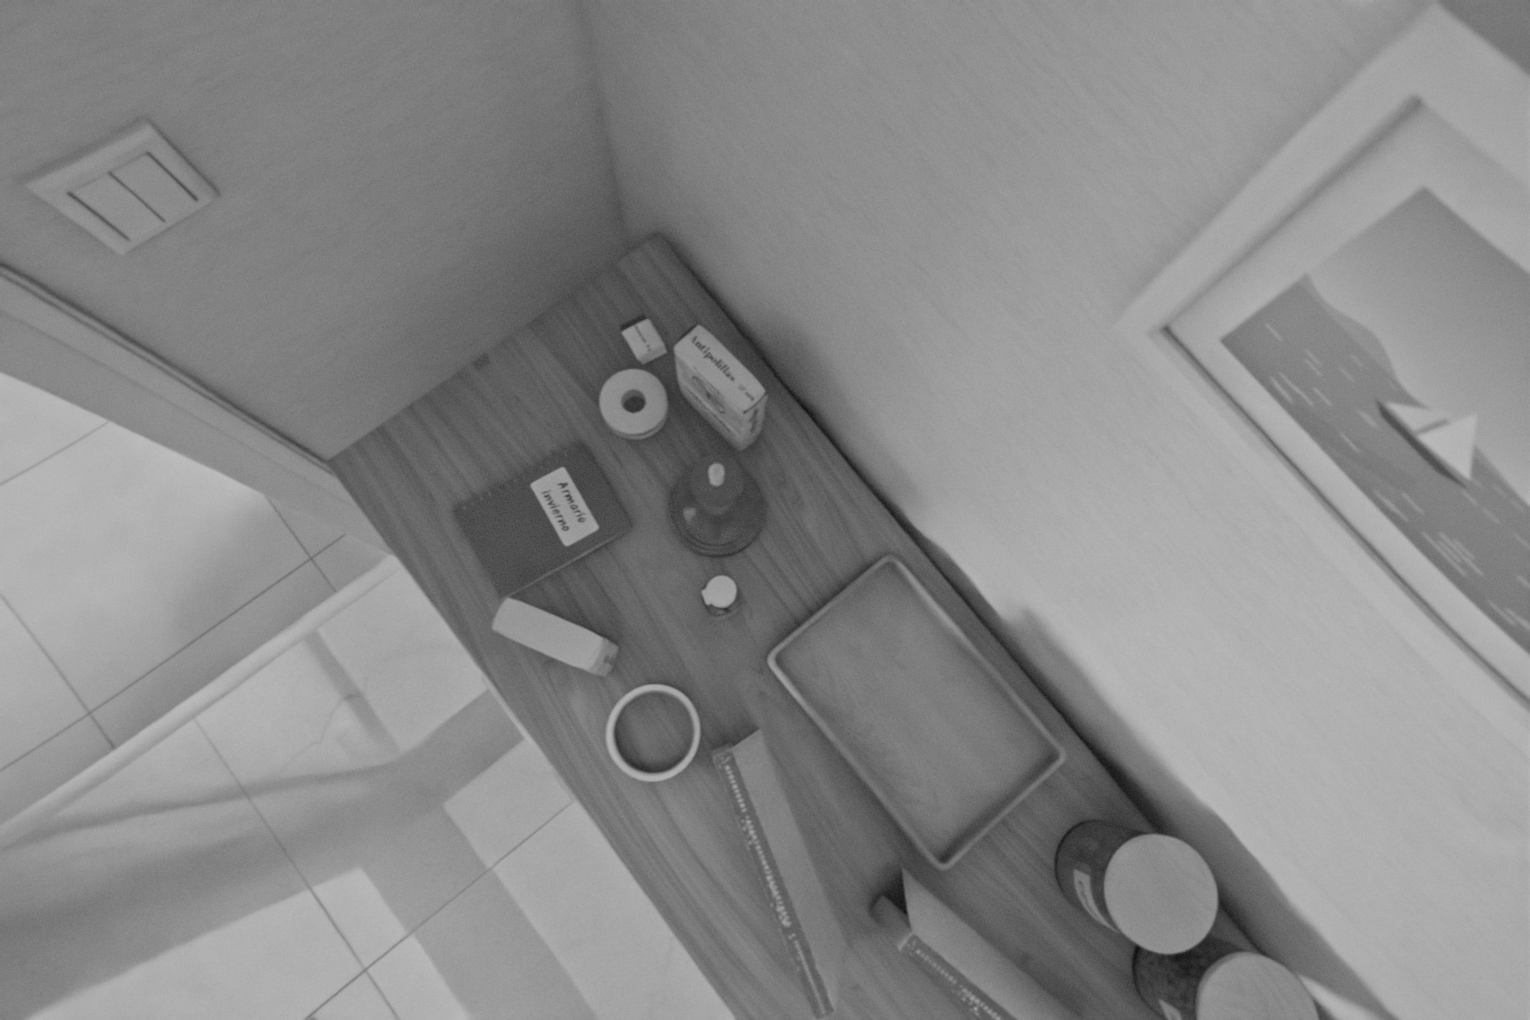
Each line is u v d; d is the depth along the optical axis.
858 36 0.490
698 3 0.615
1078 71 0.380
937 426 0.729
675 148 0.822
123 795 1.596
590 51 0.843
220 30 0.600
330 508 1.213
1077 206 0.433
